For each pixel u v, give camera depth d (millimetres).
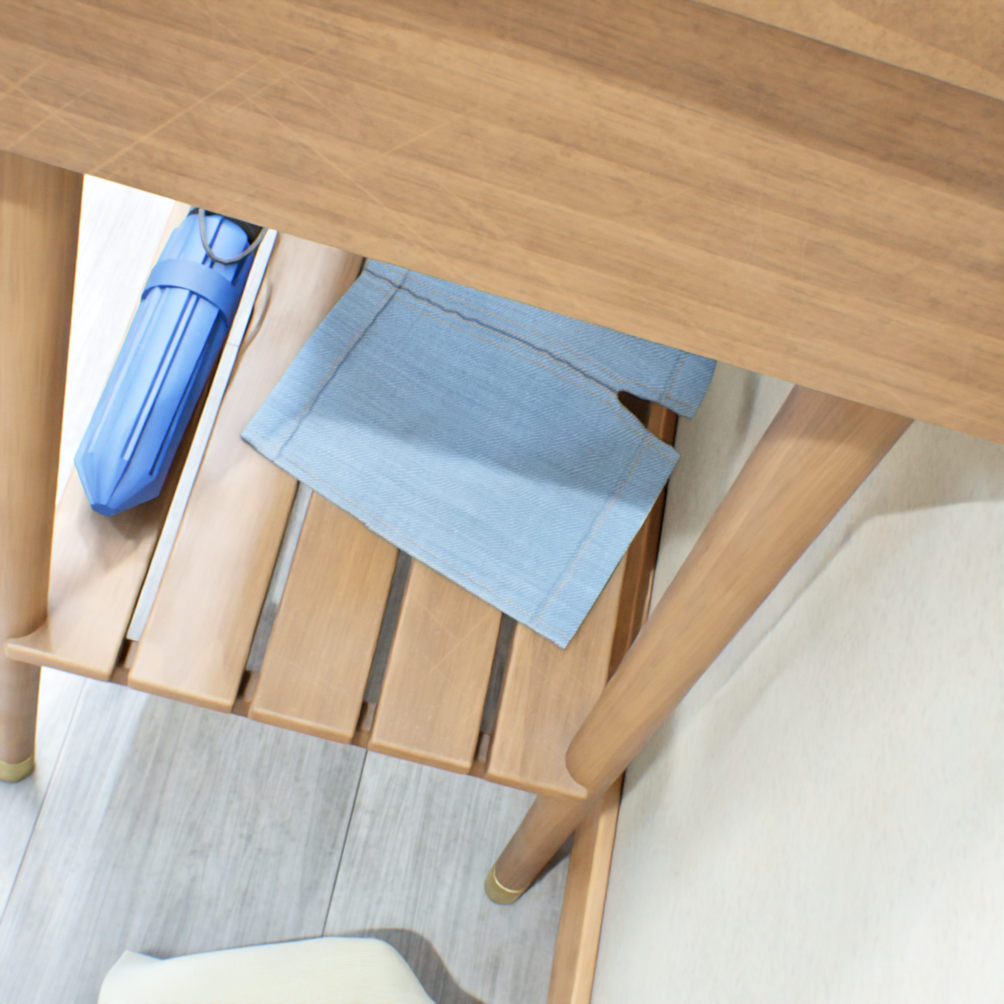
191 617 813
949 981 493
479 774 846
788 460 552
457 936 991
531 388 913
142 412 810
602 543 888
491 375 916
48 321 561
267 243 1211
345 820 1009
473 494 884
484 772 820
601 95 370
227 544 838
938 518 605
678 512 1052
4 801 965
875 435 523
